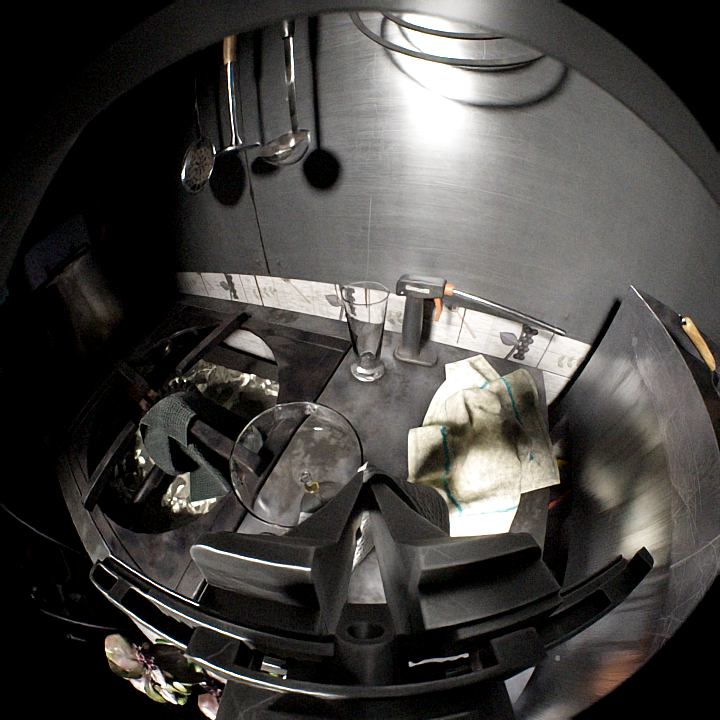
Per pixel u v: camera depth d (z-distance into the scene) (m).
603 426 0.240
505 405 0.381
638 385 0.181
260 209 0.449
